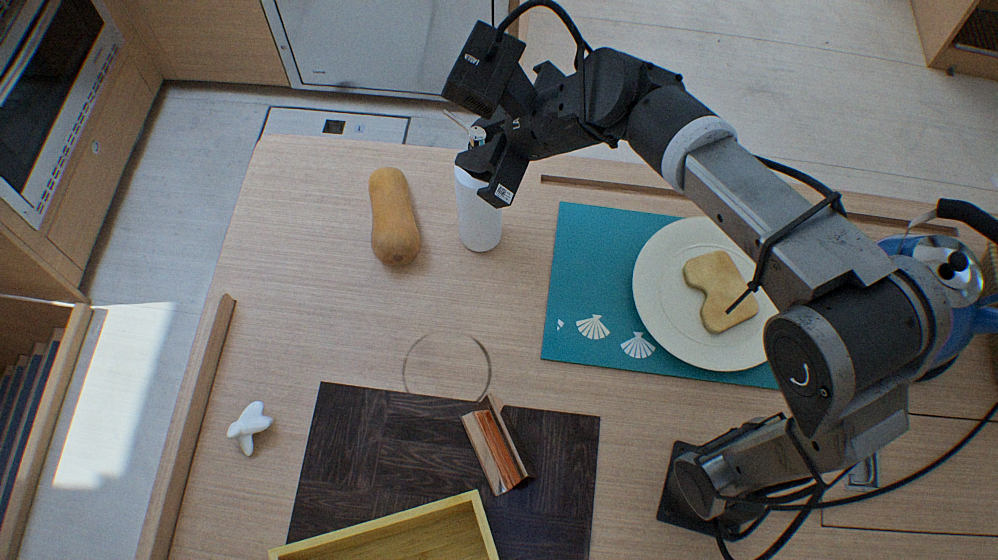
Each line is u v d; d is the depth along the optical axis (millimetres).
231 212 1787
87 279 1709
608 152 1856
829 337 362
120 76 1682
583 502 748
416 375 812
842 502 739
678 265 857
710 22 2058
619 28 2044
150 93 1835
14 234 1372
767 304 833
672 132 473
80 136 1557
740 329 821
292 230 893
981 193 1808
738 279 835
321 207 906
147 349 1631
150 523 700
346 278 864
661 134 480
